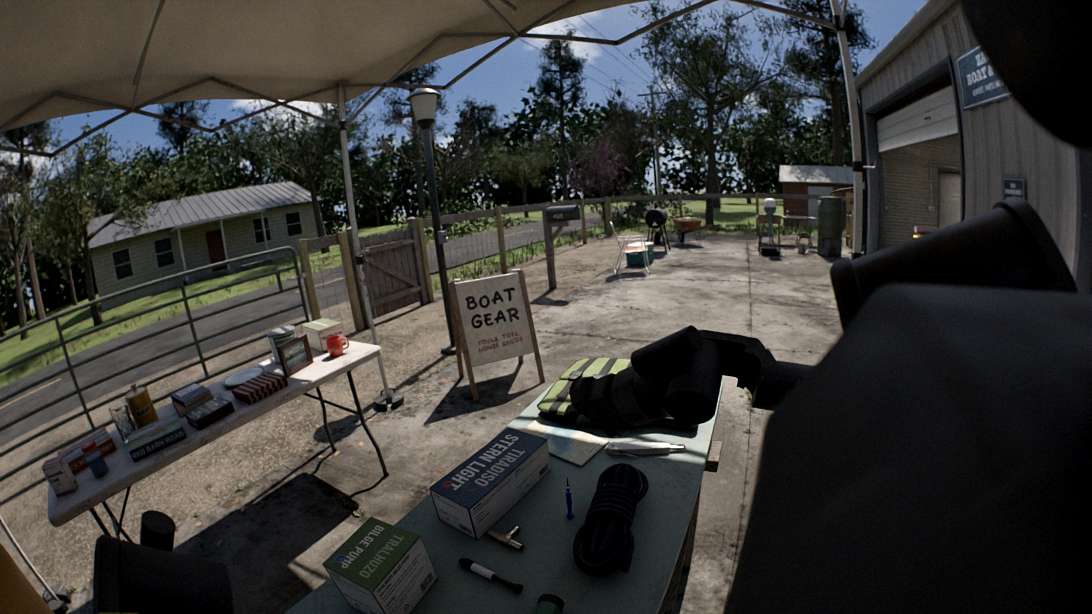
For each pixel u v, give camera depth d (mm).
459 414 2709
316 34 1688
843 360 96
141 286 2454
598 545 650
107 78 917
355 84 2187
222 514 1601
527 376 3232
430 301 6064
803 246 7596
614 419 597
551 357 3574
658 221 8385
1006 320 57
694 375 454
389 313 5668
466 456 2221
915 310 79
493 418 2628
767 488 82
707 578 1239
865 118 5586
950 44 2097
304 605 499
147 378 3602
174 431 1053
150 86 1170
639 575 570
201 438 1117
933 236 156
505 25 1677
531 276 7361
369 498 1860
